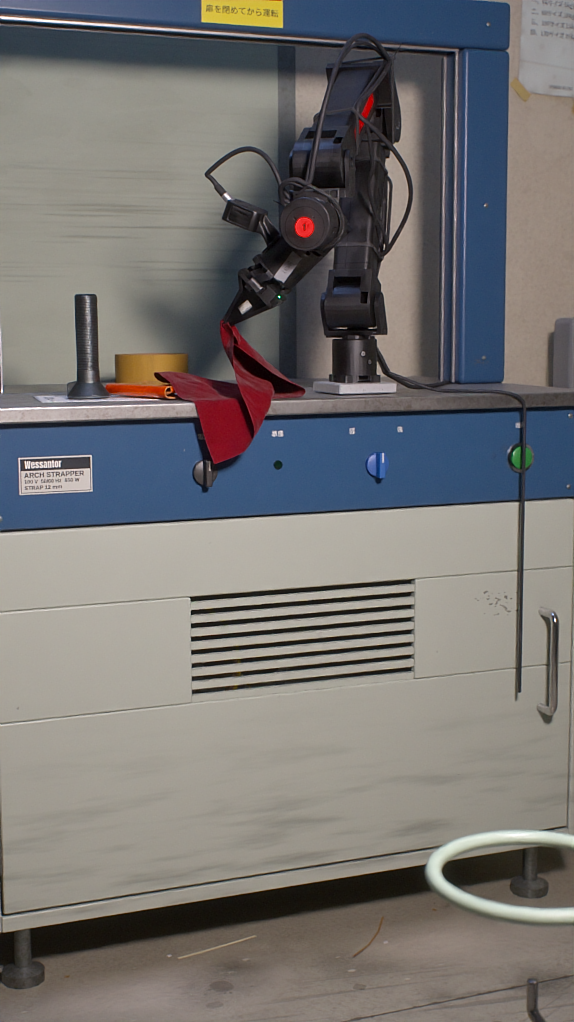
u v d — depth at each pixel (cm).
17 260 223.9
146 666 180.1
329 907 206.9
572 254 260.8
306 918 203.1
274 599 185.8
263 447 182.3
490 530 196.1
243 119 234.5
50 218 225.0
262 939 196.4
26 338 226.0
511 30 250.4
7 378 225.7
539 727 203.3
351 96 181.5
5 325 224.5
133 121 227.9
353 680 191.6
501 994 180.1
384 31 205.5
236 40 203.3
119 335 231.5
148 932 198.8
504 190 215.9
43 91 222.0
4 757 174.8
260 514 183.4
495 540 196.6
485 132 213.5
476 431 193.4
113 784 180.5
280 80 235.8
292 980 184.2
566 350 245.6
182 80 229.9
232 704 185.2
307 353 244.1
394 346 249.9
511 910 88.1
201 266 235.1
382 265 247.1
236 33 199.3
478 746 199.9
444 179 218.2
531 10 251.0
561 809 206.5
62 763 177.7
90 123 225.4
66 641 175.8
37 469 171.8
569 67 255.2
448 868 221.2
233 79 233.0
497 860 224.4
